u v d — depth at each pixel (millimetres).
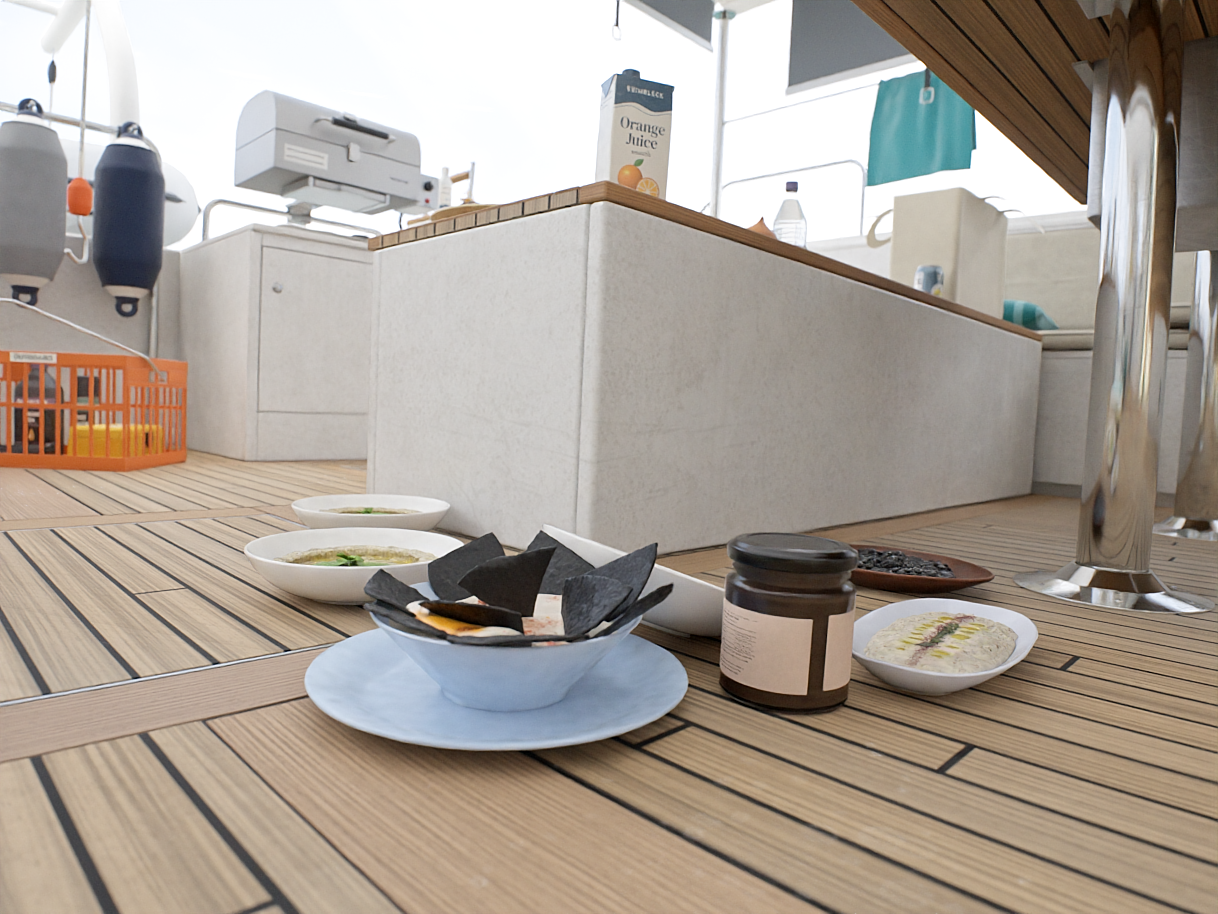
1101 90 1064
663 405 959
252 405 2003
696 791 377
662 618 569
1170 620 750
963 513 1591
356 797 354
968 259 1928
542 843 325
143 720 420
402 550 783
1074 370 2055
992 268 2055
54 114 2067
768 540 516
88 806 328
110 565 779
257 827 323
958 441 1673
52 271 1989
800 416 1192
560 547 579
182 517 1093
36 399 1775
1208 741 452
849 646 493
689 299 979
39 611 607
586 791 372
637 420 928
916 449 1515
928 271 1799
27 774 351
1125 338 831
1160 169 809
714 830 341
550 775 387
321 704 417
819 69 3170
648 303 925
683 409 988
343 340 2169
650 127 1045
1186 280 2261
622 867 310
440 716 443
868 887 302
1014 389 1923
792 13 3255
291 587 646
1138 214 819
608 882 299
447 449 1083
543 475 940
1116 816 361
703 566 931
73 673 481
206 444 2212
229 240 2069
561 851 320
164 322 2365
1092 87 1135
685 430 994
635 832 337
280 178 2264
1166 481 1907
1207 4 888
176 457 1864
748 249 1062
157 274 2174
